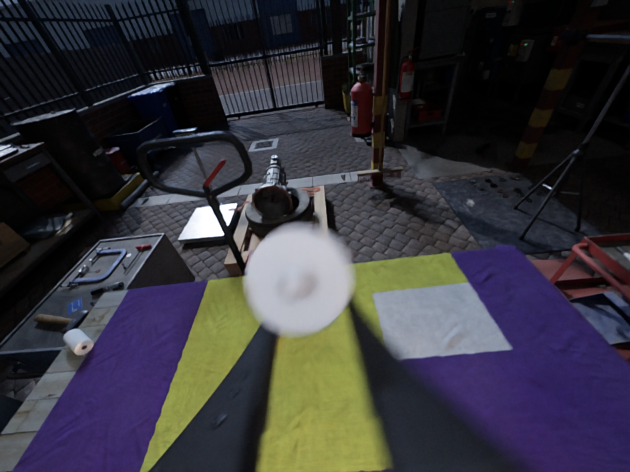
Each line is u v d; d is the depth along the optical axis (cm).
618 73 306.1
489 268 73.4
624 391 48.0
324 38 464.3
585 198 209.1
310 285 10.2
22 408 60.5
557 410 47.2
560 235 181.6
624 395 47.6
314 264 11.2
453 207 222.1
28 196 274.7
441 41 279.3
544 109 217.5
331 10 429.7
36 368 108.2
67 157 268.3
